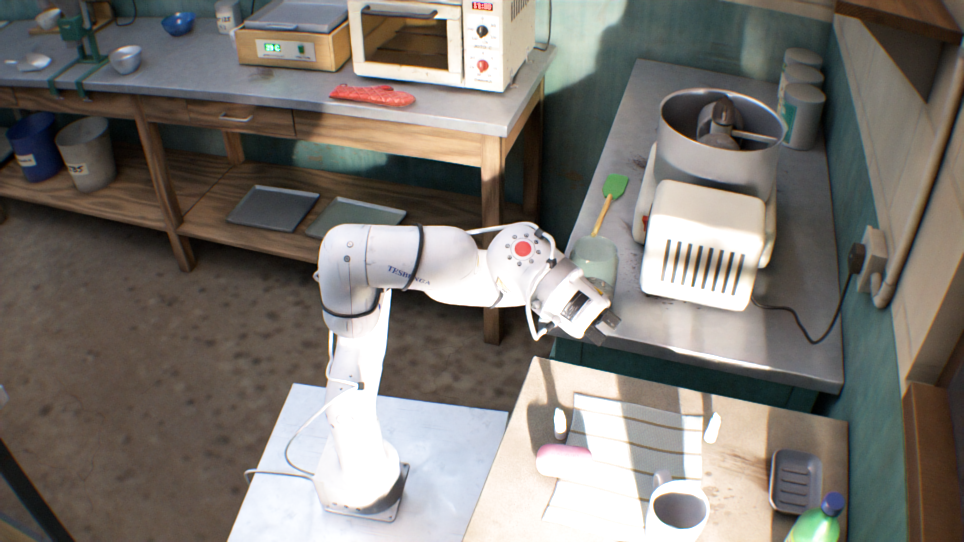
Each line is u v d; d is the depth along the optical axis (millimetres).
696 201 1388
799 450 1170
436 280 941
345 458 1208
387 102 2077
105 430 2290
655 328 1423
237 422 2335
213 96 2239
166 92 2287
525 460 1177
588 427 1223
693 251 1367
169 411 2362
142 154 3202
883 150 1297
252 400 2406
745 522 1073
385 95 2089
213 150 3199
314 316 2706
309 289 2817
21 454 2191
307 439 1405
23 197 2987
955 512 746
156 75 2352
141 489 2122
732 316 1444
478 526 1086
